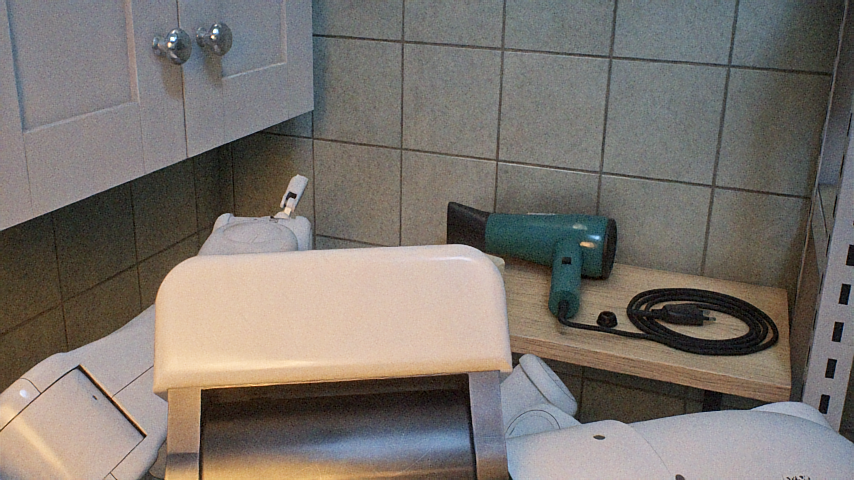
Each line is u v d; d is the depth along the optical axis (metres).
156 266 1.298
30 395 0.507
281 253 0.308
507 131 1.222
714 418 0.369
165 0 0.854
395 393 0.312
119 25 0.808
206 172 1.388
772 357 0.959
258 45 1.040
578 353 0.974
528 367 0.865
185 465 0.285
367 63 1.269
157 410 0.574
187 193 1.347
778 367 0.937
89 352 0.562
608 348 0.970
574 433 0.350
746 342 0.985
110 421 0.534
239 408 0.300
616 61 1.139
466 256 0.311
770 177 1.111
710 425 0.362
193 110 0.921
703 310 1.052
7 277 1.029
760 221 1.131
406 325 0.301
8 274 1.030
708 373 0.926
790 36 1.056
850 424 1.164
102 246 1.179
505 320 0.308
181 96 0.898
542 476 0.321
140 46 0.828
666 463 0.337
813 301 1.135
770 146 1.100
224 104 0.974
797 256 1.127
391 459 0.287
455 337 0.302
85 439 0.515
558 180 1.215
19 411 0.502
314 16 1.278
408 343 0.300
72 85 0.762
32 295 1.071
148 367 0.592
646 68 1.128
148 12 0.832
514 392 0.864
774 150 1.100
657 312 1.034
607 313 1.034
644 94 1.138
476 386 0.302
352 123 1.306
